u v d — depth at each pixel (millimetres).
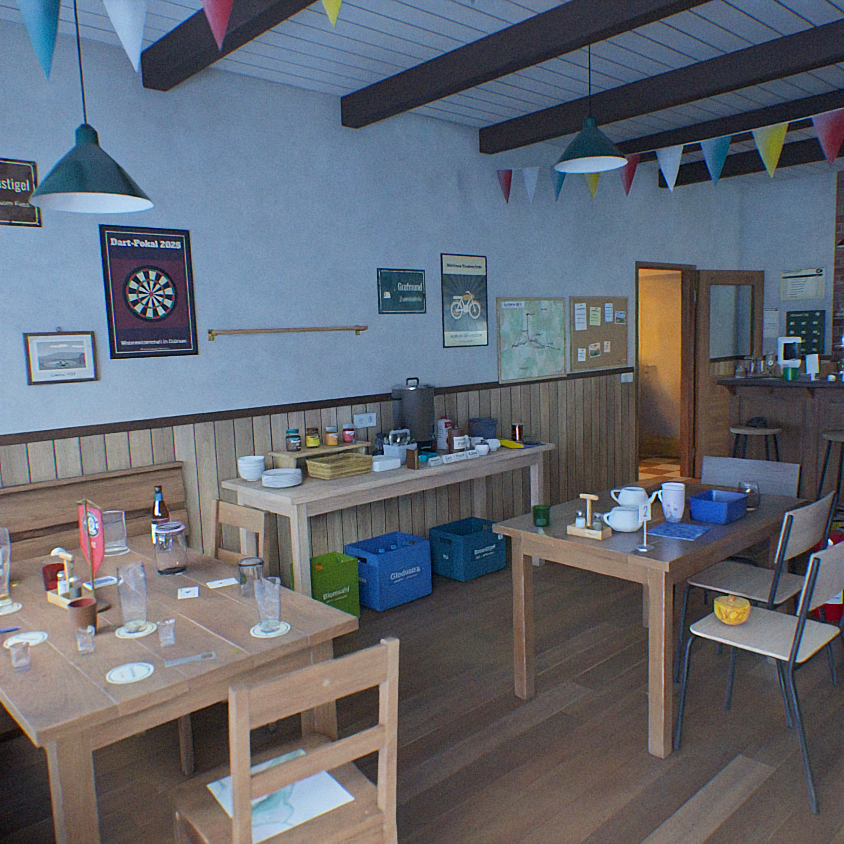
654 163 6449
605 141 3365
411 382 4855
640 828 2321
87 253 3447
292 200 4162
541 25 3265
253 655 1905
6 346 3246
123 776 2701
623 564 2718
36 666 1882
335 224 4369
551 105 4645
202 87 3766
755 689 3165
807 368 5315
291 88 4111
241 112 3919
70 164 2076
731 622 2679
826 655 3457
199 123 3768
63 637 2062
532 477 4844
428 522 5044
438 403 5033
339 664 1563
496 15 3277
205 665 1852
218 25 1570
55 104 3313
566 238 5853
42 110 3279
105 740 1724
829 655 3181
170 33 3301
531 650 3150
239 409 4020
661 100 4129
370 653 1606
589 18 3090
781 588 3049
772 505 3227
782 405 5614
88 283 3459
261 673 1996
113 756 2833
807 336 7371
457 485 5210
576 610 4115
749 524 2942
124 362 3595
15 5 3012
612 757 2707
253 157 3983
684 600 3169
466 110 4685
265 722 1482
